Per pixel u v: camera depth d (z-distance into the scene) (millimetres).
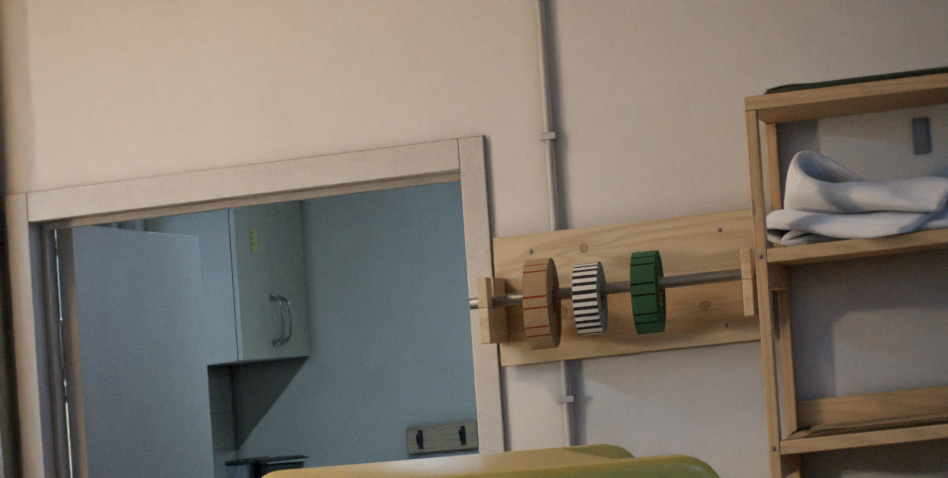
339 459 9321
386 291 9292
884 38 5194
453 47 5392
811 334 5218
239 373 9410
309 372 9351
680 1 5288
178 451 6374
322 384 9340
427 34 5405
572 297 5109
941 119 5166
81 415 5706
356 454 9307
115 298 5982
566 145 5336
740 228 5219
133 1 5551
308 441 9348
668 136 5289
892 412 5162
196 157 5514
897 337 5179
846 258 5130
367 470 4070
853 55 5207
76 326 5712
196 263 6648
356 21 5440
